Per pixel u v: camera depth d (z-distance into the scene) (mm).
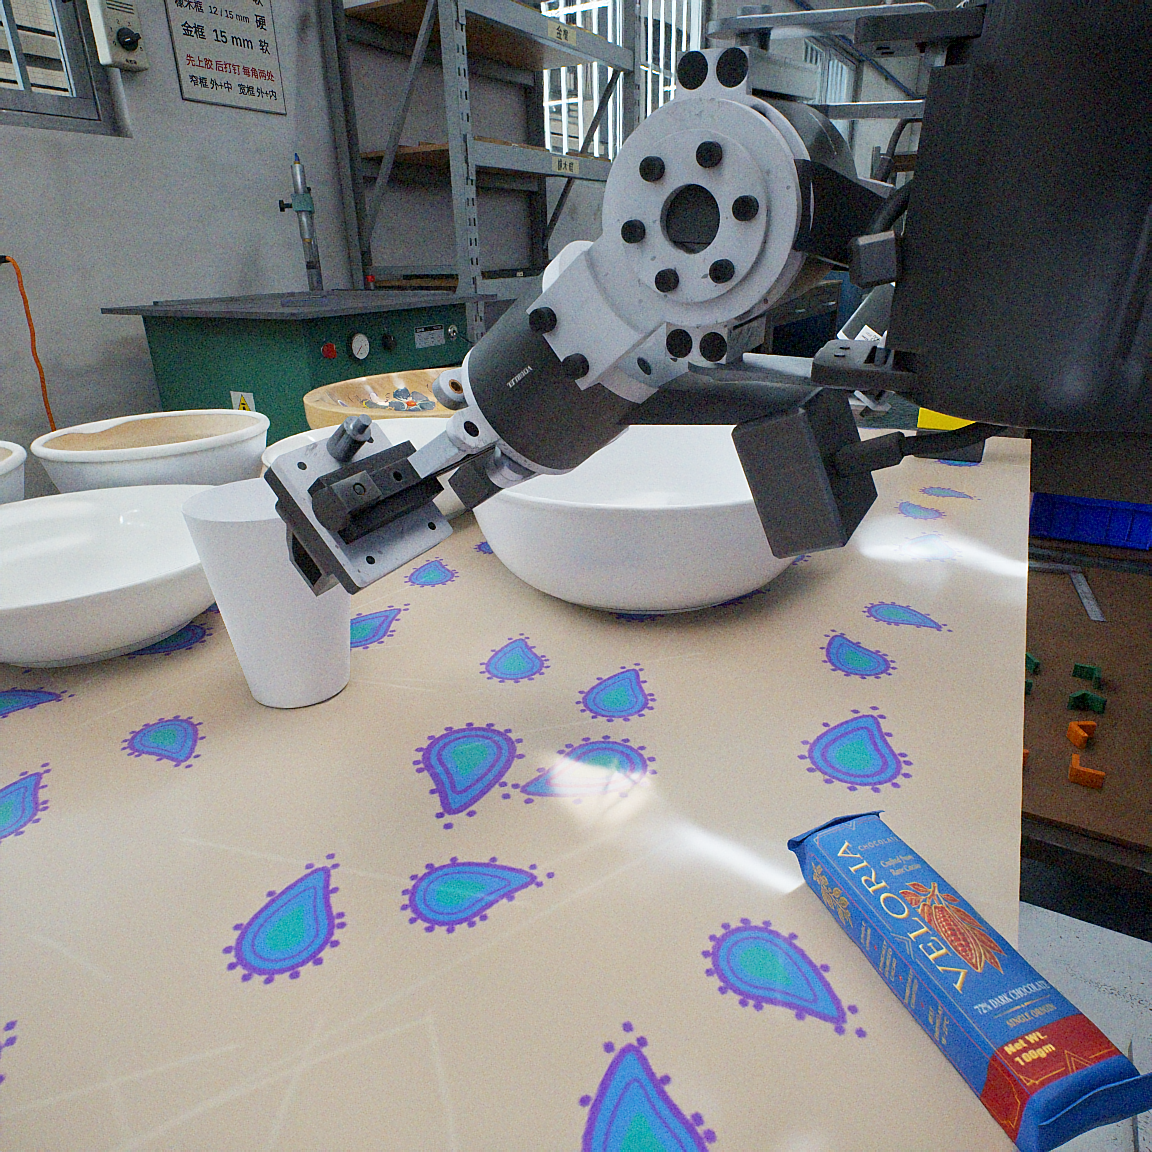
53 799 349
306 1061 233
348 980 258
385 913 284
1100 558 2151
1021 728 383
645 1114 216
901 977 242
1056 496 2206
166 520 589
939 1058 229
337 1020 245
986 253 181
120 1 1695
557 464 274
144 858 313
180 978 261
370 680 441
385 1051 235
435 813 335
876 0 6802
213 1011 249
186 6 1857
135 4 1721
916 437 216
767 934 272
